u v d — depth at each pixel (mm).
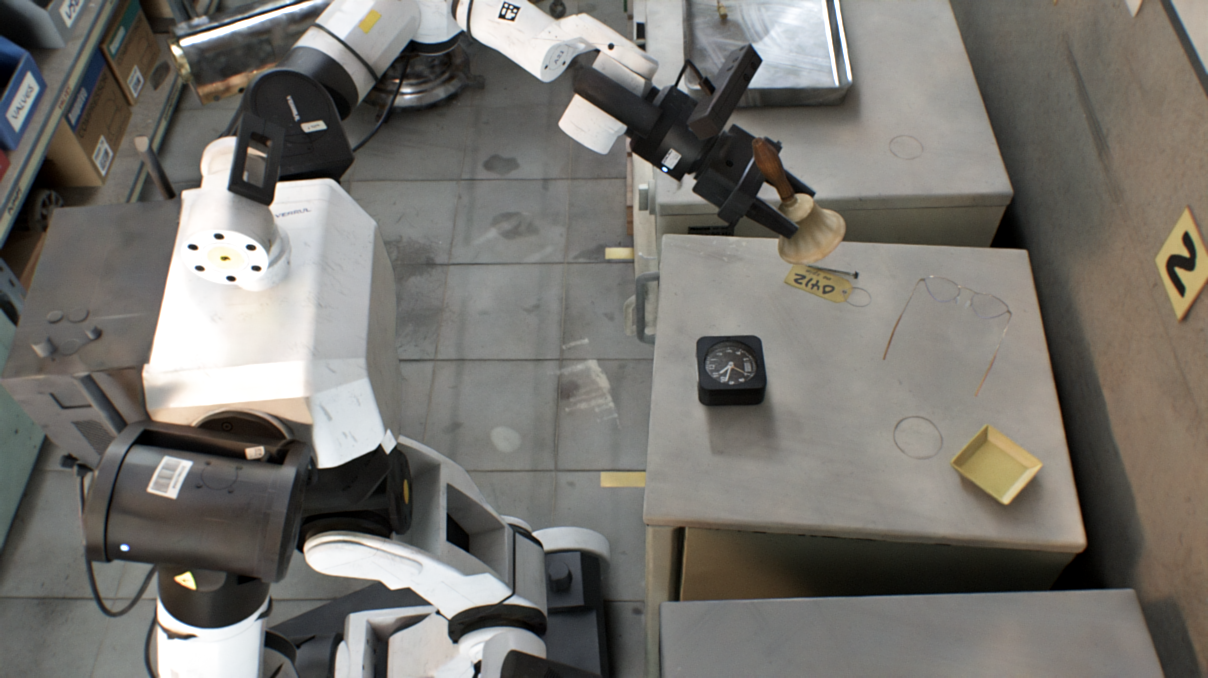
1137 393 1373
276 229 903
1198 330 1223
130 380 885
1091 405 1513
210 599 829
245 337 886
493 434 2391
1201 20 1213
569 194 2840
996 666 1194
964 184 1641
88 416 923
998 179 1645
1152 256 1332
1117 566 1433
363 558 1221
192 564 803
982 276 1537
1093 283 1504
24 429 2247
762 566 1417
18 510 2312
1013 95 1821
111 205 987
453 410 2433
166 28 3167
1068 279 1592
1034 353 1452
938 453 1364
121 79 2856
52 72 2433
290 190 988
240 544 794
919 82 1787
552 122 3007
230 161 863
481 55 3196
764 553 1384
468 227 2774
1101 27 1475
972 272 1542
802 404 1416
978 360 1449
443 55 3064
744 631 1228
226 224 812
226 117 3068
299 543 1243
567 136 2970
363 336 929
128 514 777
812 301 1520
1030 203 1744
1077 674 1185
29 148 2282
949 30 1867
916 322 1491
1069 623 1221
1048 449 1362
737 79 1094
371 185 2880
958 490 1331
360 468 1037
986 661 1198
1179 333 1266
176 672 897
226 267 842
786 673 1197
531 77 3128
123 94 2899
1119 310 1423
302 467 843
